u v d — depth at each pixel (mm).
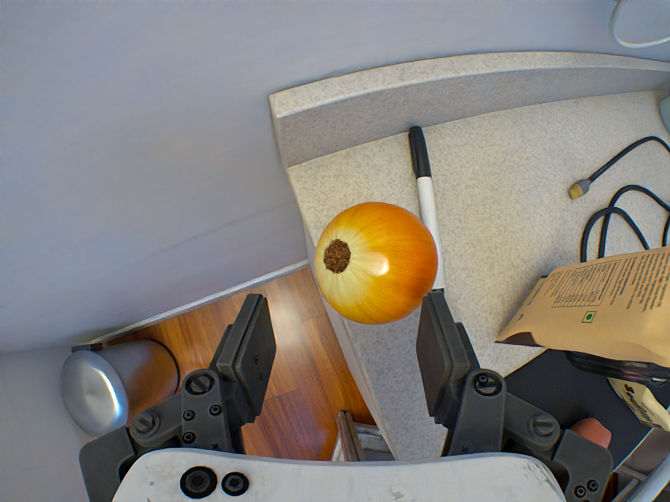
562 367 229
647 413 186
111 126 133
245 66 140
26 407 491
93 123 123
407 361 224
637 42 188
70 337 671
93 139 133
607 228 250
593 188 262
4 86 67
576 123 273
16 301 267
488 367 228
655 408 171
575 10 142
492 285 238
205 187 256
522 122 264
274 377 1031
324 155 241
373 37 150
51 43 68
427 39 163
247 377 93
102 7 69
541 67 190
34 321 381
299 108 166
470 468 51
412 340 227
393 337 226
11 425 410
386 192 242
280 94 167
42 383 592
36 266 224
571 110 276
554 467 59
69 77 88
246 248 536
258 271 849
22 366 538
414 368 224
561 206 254
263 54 137
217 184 261
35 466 418
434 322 102
